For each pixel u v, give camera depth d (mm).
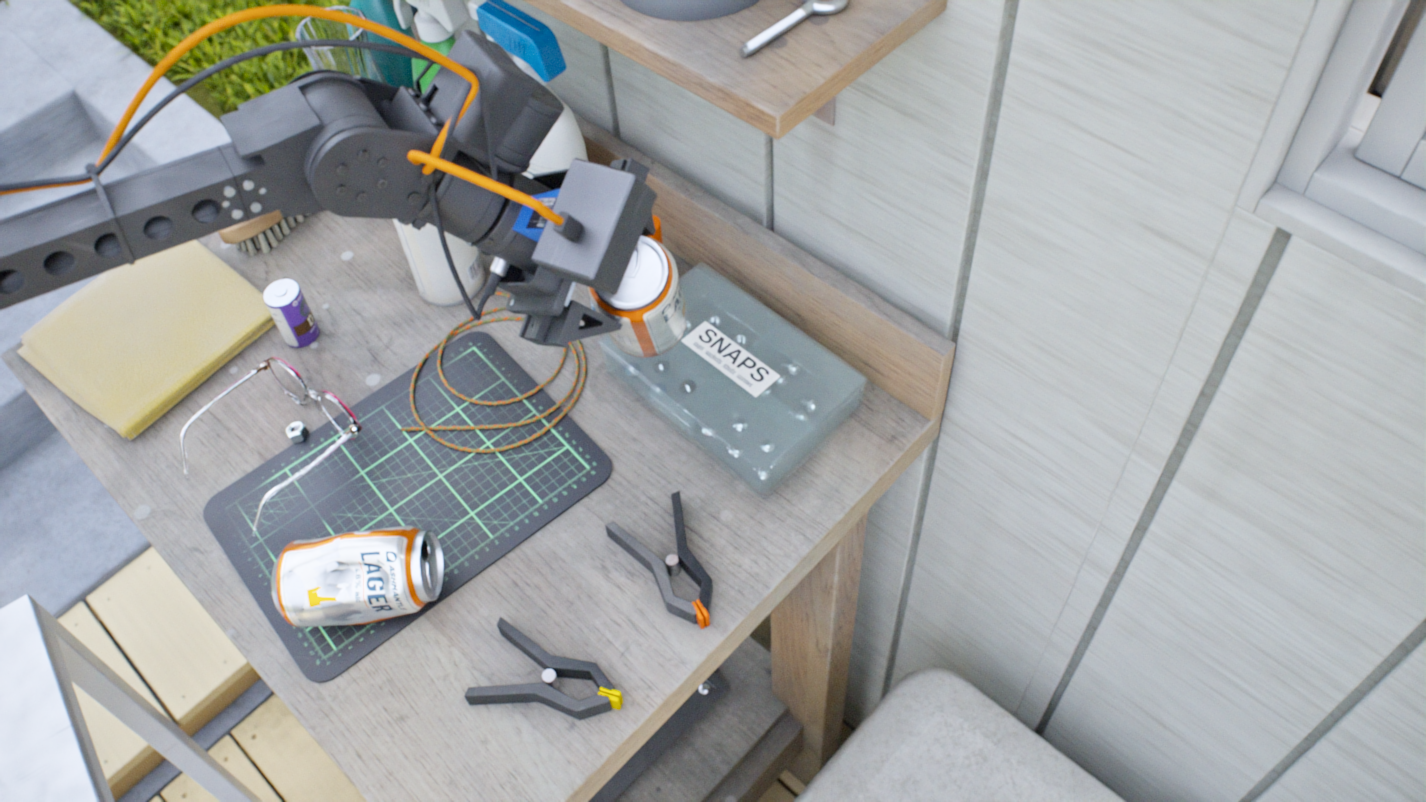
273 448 986
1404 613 753
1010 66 713
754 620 882
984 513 1064
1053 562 1030
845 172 899
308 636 868
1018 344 877
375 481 955
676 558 876
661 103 1025
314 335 1057
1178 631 956
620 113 1086
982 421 975
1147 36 628
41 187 588
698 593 876
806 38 678
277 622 877
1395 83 587
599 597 879
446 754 807
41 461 1985
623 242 649
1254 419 747
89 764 908
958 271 877
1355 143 640
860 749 1100
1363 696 847
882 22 684
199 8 2342
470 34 669
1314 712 889
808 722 1446
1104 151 701
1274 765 975
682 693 846
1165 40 621
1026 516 1016
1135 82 653
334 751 813
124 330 1058
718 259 1049
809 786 1098
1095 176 719
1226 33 592
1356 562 757
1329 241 624
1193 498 839
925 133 806
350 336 1062
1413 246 609
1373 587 760
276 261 1131
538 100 678
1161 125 658
